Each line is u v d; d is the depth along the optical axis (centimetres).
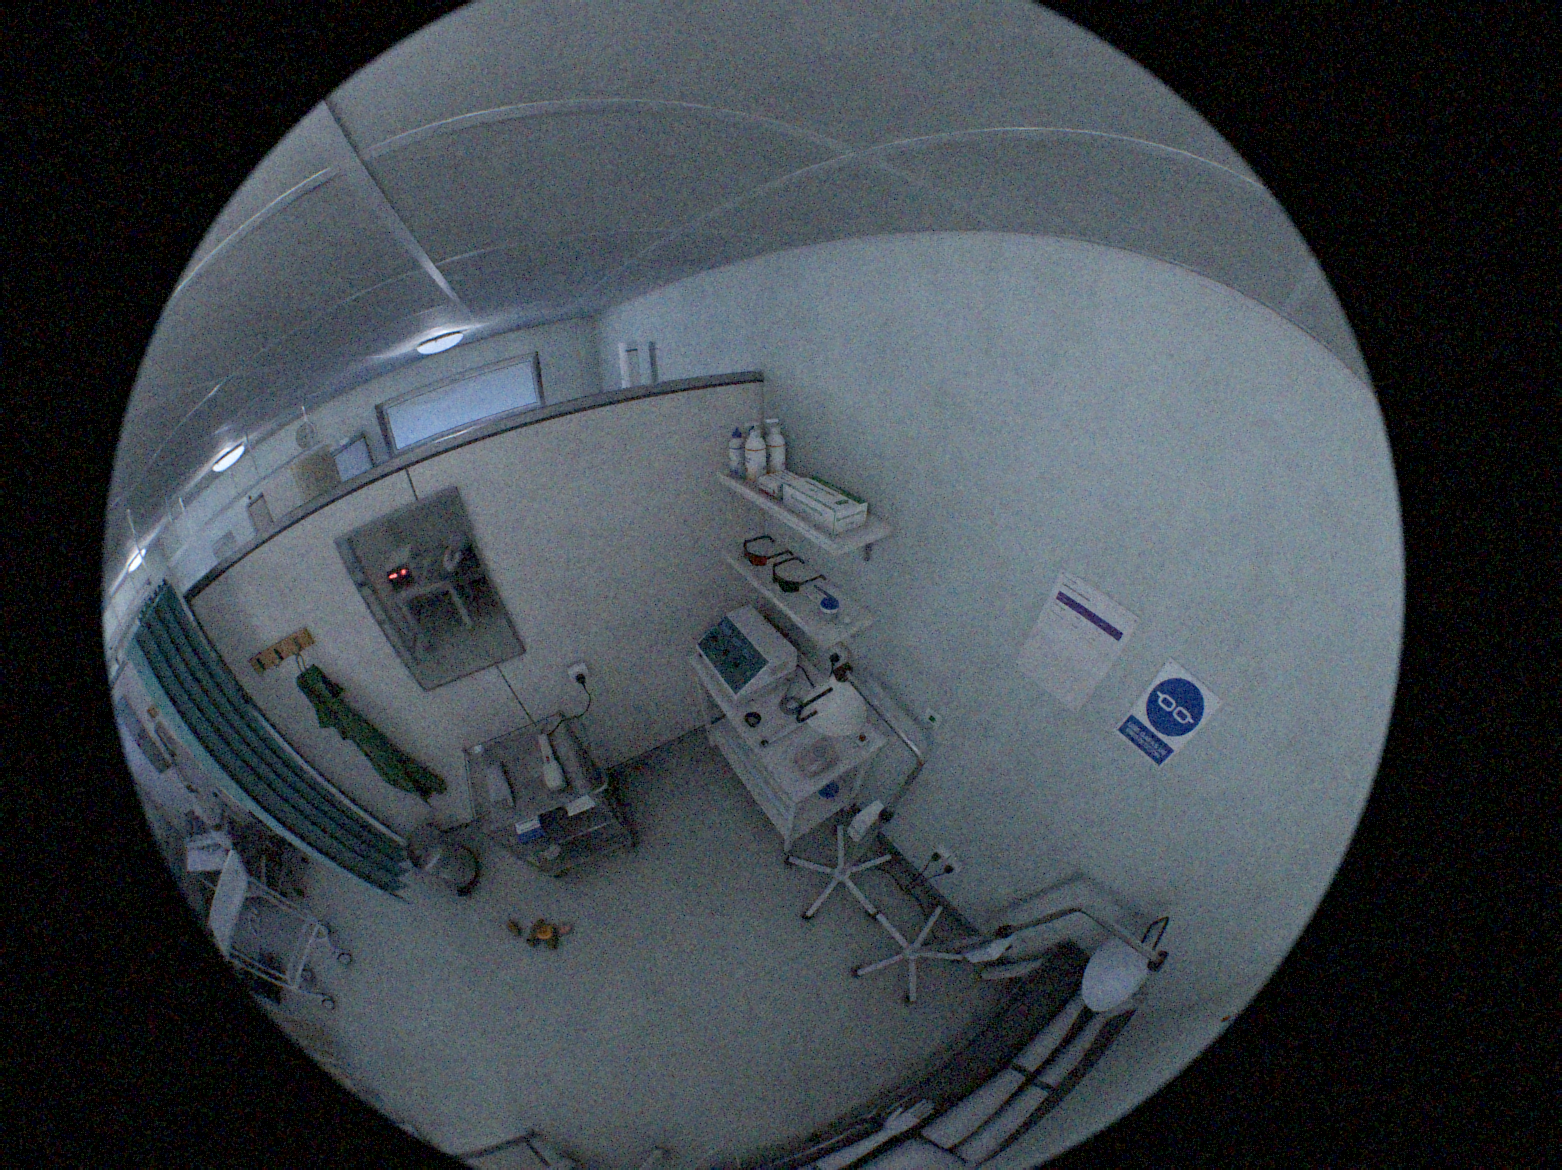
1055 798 81.3
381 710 108.7
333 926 76.3
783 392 130.3
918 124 19.4
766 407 142.0
